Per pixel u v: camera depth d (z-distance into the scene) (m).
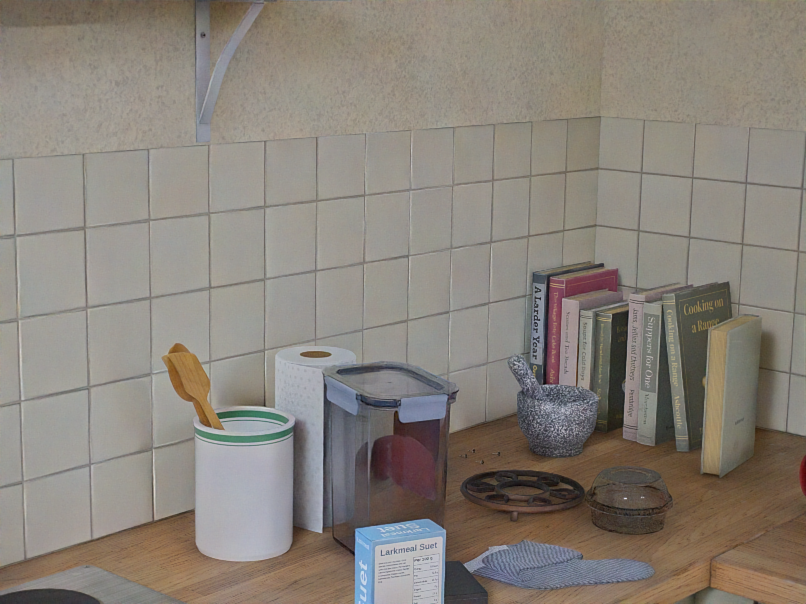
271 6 2.134
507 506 2.128
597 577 1.911
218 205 2.102
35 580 1.857
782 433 2.598
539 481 2.242
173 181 2.036
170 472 2.105
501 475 2.277
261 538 1.954
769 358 2.597
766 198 2.561
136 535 2.045
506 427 2.603
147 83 1.991
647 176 2.709
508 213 2.592
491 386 2.624
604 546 2.036
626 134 2.726
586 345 2.573
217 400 2.151
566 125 2.681
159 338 2.057
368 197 2.326
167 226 2.040
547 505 2.132
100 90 1.937
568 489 2.208
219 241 2.113
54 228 1.905
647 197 2.714
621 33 2.715
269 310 2.203
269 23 2.136
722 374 2.315
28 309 1.893
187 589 1.861
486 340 2.596
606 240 2.784
